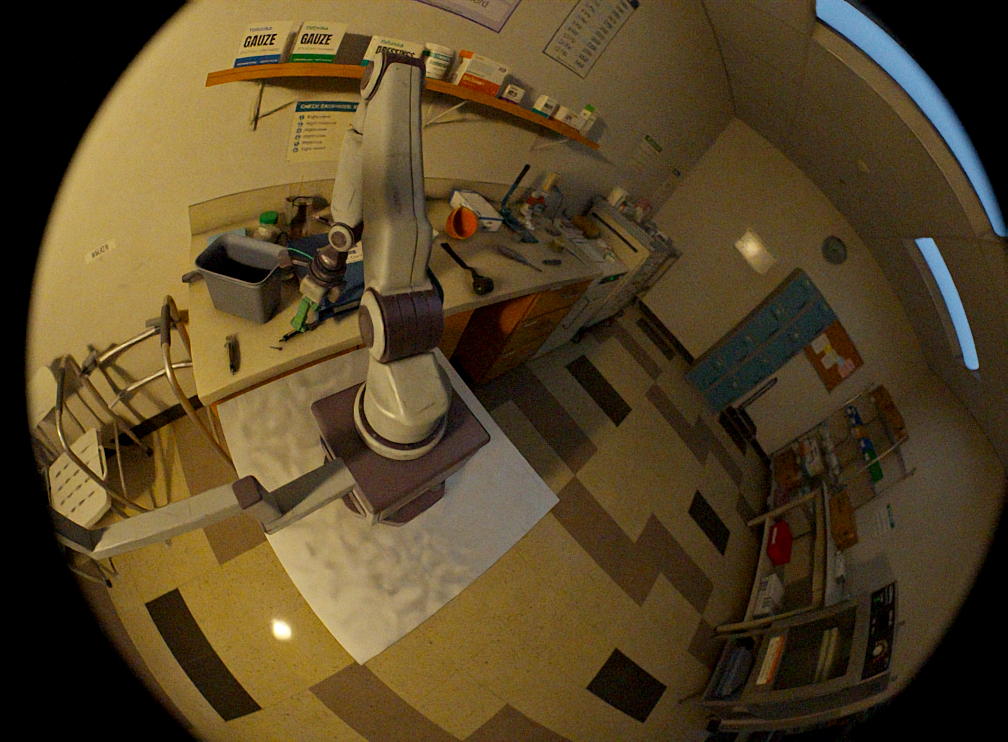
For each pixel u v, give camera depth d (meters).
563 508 1.619
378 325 0.265
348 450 0.329
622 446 2.131
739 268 2.786
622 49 0.891
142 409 0.588
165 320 0.413
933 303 0.798
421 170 0.253
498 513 0.587
